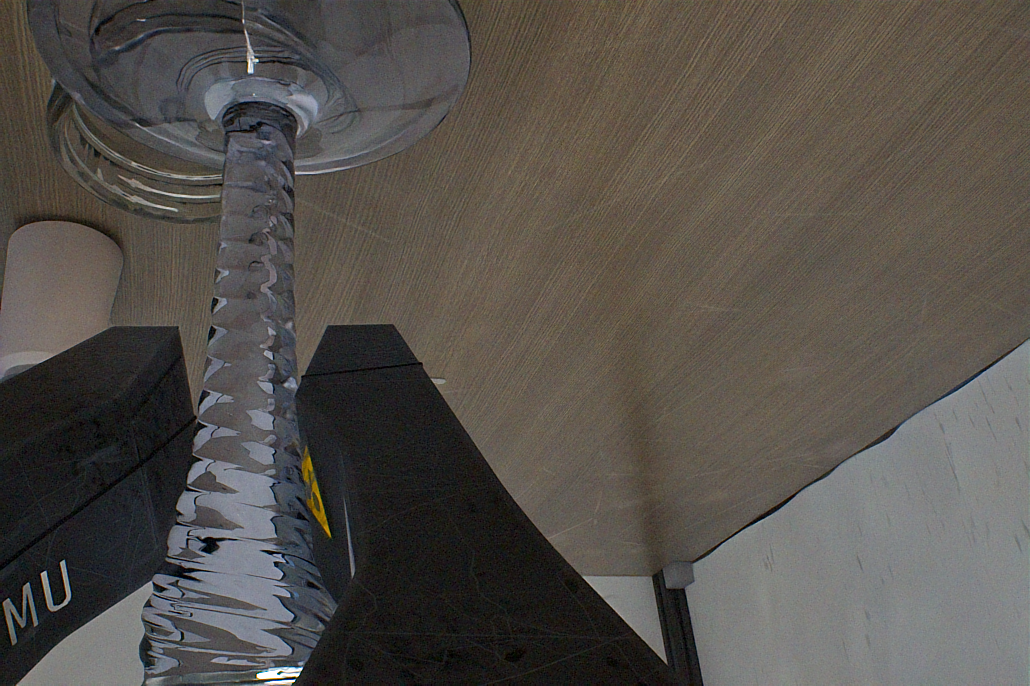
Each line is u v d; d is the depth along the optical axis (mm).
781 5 416
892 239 589
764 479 945
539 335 647
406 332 625
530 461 840
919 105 483
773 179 524
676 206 536
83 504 101
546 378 704
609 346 671
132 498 107
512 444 803
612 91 451
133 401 106
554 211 528
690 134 484
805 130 491
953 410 803
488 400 725
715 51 436
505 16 405
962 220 579
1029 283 656
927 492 820
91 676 943
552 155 487
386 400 102
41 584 99
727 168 511
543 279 587
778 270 606
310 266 549
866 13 425
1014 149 523
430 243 542
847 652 897
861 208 557
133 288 550
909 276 630
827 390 775
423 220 523
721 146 495
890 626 846
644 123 473
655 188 520
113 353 113
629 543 1084
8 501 93
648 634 1174
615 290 607
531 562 75
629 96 455
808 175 524
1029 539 721
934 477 812
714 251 580
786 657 990
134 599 991
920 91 474
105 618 974
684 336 670
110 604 108
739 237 569
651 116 469
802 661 969
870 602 879
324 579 110
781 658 997
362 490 85
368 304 591
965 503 778
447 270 567
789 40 435
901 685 830
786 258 595
